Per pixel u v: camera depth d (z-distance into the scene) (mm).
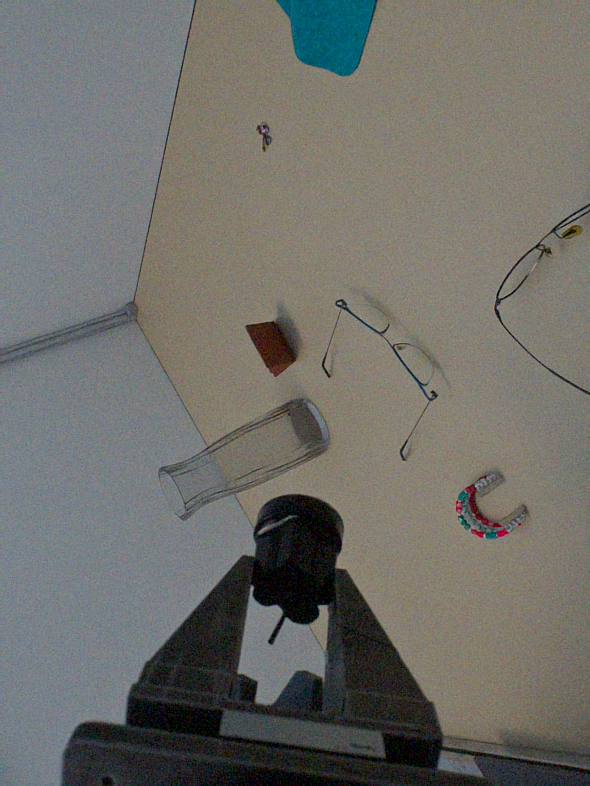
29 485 996
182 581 1012
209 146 735
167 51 688
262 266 739
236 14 603
